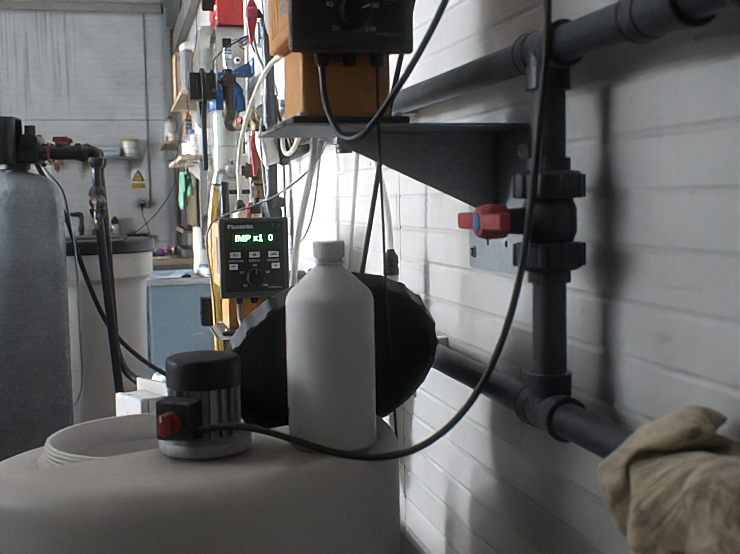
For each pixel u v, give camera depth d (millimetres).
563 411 888
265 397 1194
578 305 986
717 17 740
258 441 1061
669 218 816
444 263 1393
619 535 921
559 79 898
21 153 3540
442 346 1260
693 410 708
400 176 1595
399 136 1144
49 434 3566
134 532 879
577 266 909
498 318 1203
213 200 2831
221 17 3666
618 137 896
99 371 3964
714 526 609
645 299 858
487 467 1259
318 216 2274
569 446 1019
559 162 904
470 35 1256
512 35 1123
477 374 1096
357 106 1064
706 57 757
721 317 751
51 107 7878
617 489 730
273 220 1866
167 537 882
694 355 788
